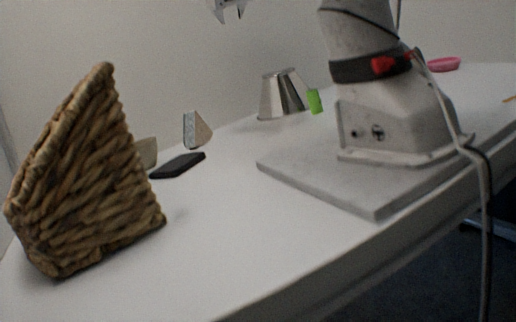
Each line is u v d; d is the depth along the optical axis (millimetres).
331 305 388
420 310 1215
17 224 482
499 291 1121
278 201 533
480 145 454
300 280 353
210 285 380
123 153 518
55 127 451
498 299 1089
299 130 866
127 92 1057
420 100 465
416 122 453
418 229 408
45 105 961
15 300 445
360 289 401
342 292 395
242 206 554
